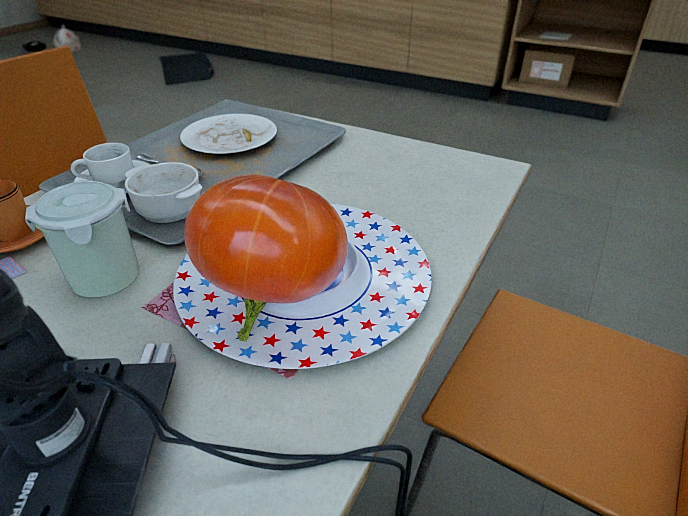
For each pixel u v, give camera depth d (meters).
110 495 0.438
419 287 0.688
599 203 2.291
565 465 0.790
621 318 1.699
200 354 0.614
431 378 1.502
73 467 0.448
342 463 0.499
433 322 0.655
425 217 0.856
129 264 0.706
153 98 3.412
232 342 0.611
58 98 1.424
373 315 0.650
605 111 3.017
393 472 1.267
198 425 0.535
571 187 2.409
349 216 0.835
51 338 0.428
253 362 0.581
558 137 2.865
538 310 1.071
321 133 1.122
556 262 1.946
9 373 0.403
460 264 0.752
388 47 3.389
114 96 3.448
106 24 4.578
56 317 0.667
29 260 0.767
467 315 1.716
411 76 3.485
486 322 1.043
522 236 2.087
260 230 0.516
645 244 2.036
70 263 0.656
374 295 0.682
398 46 3.351
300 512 0.461
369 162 1.021
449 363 1.548
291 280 0.536
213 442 0.519
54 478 0.440
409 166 1.005
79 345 0.627
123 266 0.695
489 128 2.973
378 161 1.024
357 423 0.535
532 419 0.857
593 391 0.902
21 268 0.748
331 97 3.405
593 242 2.050
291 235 0.524
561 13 3.250
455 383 0.919
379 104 3.295
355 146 1.081
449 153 1.051
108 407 0.511
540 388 0.908
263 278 0.526
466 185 0.943
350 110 3.215
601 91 3.091
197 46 4.274
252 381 0.581
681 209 2.245
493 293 1.805
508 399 0.890
